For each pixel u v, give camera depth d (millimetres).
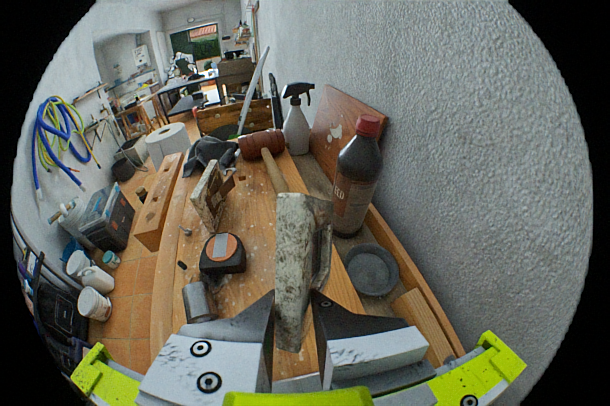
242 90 2938
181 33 3517
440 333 201
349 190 289
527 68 69
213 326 67
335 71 445
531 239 118
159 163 800
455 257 238
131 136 2217
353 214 326
